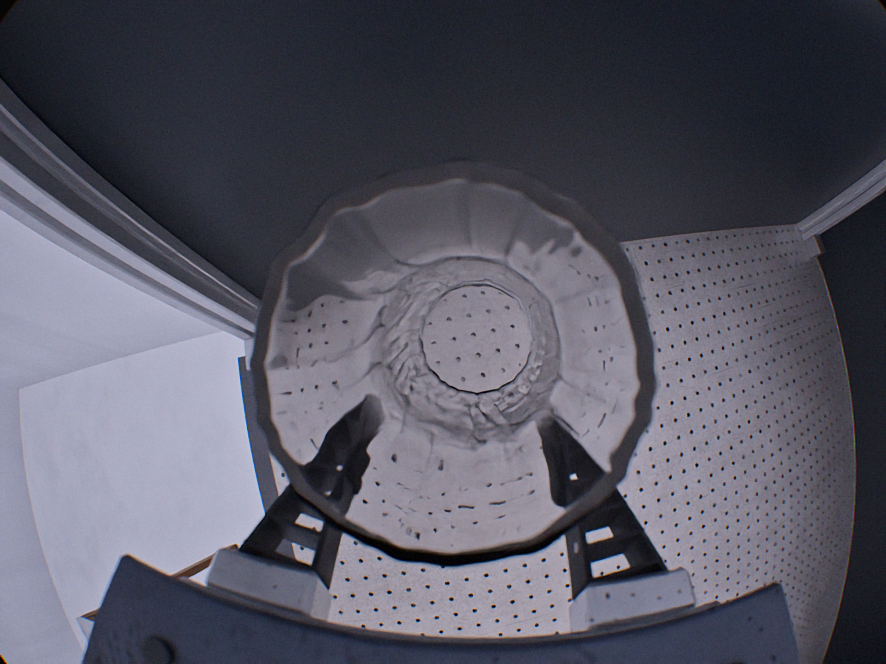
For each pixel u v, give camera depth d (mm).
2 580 515
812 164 301
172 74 121
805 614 365
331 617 401
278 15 116
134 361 1288
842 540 397
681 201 401
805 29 103
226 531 1162
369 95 189
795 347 486
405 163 263
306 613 59
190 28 101
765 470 443
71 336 909
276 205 269
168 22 90
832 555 392
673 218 452
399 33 149
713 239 521
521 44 167
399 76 179
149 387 1267
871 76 104
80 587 1004
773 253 523
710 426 459
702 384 472
